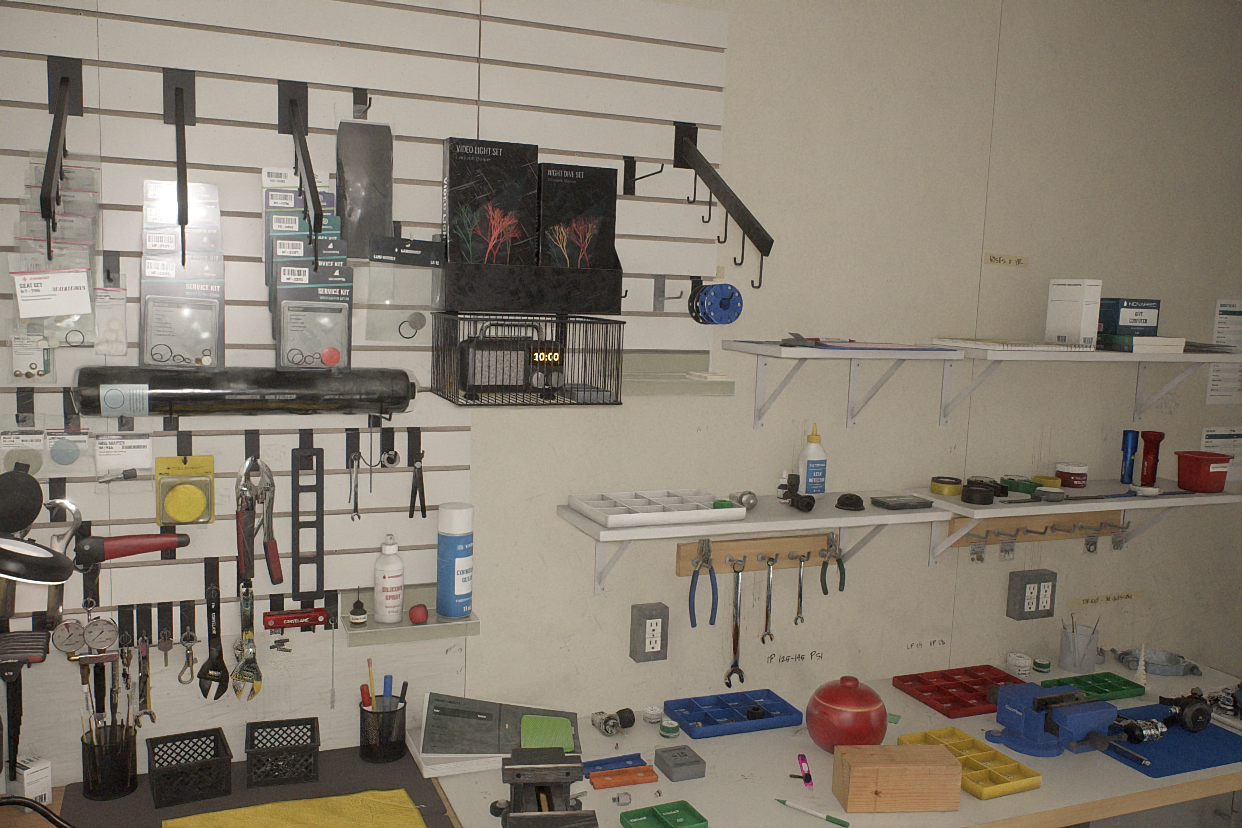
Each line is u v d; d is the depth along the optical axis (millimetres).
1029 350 2276
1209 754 2164
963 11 2373
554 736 2059
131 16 1745
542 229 1954
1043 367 2598
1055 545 2691
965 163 2429
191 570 1883
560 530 2165
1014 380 2569
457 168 1876
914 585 2534
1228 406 2865
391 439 1986
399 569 1953
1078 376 2646
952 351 2187
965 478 2551
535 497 2135
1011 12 2423
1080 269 2602
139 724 1823
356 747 2048
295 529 1915
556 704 2213
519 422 2101
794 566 2373
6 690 1812
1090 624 2775
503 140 1995
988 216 2474
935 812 1882
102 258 1764
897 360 2241
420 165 1943
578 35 2024
